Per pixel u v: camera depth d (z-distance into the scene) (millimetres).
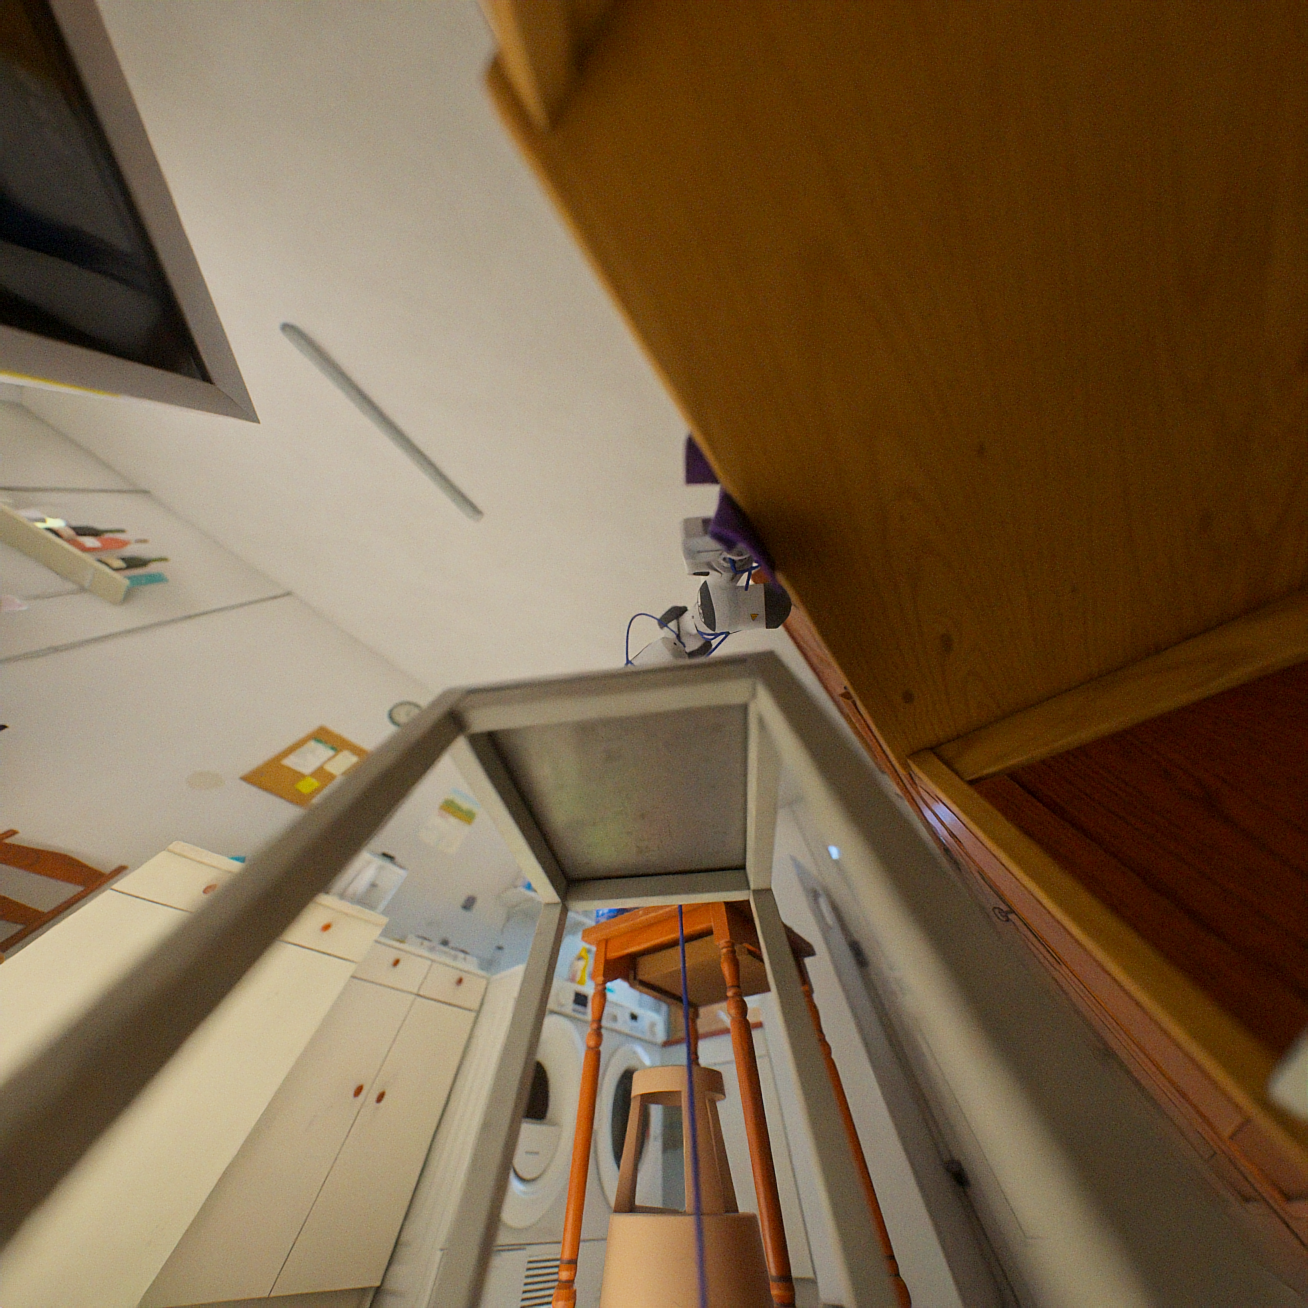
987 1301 1211
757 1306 593
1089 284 228
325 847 184
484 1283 257
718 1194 680
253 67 1235
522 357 1658
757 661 298
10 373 301
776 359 248
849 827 145
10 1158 95
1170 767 375
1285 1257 488
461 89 1259
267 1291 867
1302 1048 134
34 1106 99
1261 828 313
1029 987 94
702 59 183
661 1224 642
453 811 2306
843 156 200
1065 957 502
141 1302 761
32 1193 97
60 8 300
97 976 851
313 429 1812
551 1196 1179
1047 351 245
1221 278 226
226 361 442
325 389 1723
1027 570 330
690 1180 687
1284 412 264
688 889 479
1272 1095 174
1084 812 392
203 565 1982
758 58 183
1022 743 397
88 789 1268
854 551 321
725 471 286
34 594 1421
